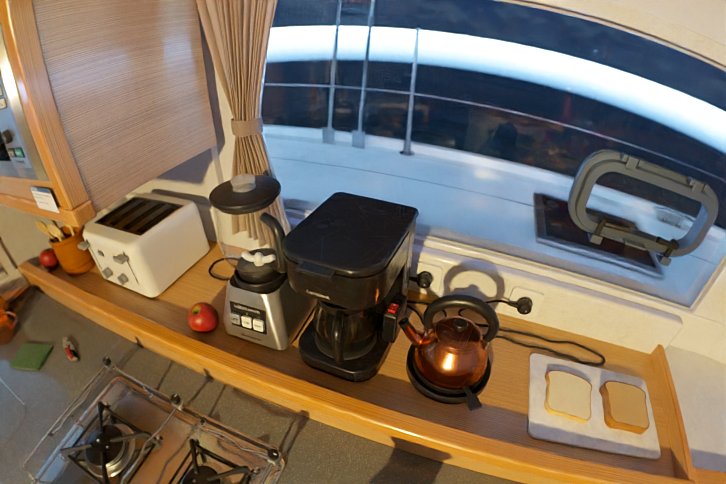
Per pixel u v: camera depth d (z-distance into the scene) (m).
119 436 0.540
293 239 0.524
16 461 0.470
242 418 0.640
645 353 0.768
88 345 0.719
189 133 0.657
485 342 0.621
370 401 0.640
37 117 0.333
